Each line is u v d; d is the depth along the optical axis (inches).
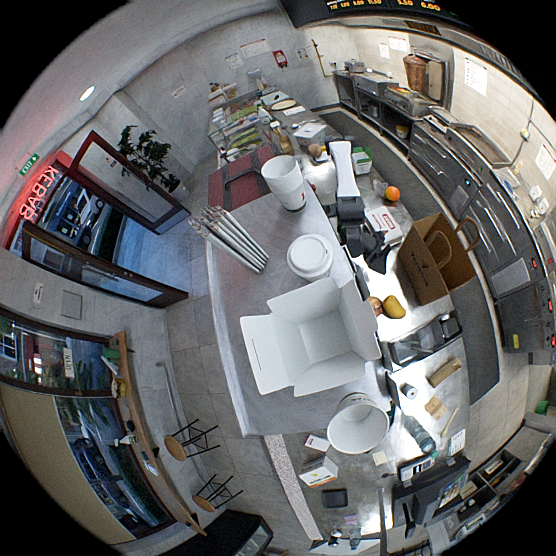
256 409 14.18
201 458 57.94
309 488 19.03
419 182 64.07
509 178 17.62
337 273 15.58
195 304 82.45
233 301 17.95
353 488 16.56
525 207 14.32
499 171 19.31
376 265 21.07
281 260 17.56
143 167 80.96
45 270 25.50
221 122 39.32
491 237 33.61
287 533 27.07
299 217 18.32
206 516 28.61
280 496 42.04
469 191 37.17
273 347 8.43
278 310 9.41
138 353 61.55
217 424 62.24
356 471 18.27
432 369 20.60
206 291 82.28
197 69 51.52
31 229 13.09
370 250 20.87
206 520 25.93
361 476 17.43
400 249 26.04
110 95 29.72
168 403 63.57
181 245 98.05
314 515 14.97
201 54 41.05
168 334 83.55
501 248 29.48
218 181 29.51
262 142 48.78
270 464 50.26
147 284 62.11
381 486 14.79
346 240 18.58
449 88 20.87
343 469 19.22
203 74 56.91
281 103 56.38
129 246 127.78
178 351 78.66
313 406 12.92
